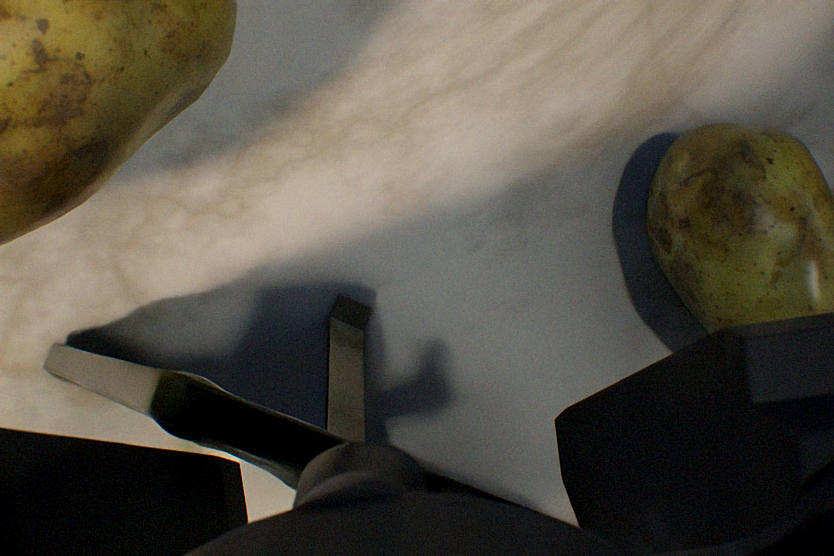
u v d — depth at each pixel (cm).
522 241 28.7
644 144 29.6
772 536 8.1
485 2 27.3
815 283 25.1
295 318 26.7
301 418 27.1
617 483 13.6
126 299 25.1
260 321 26.4
